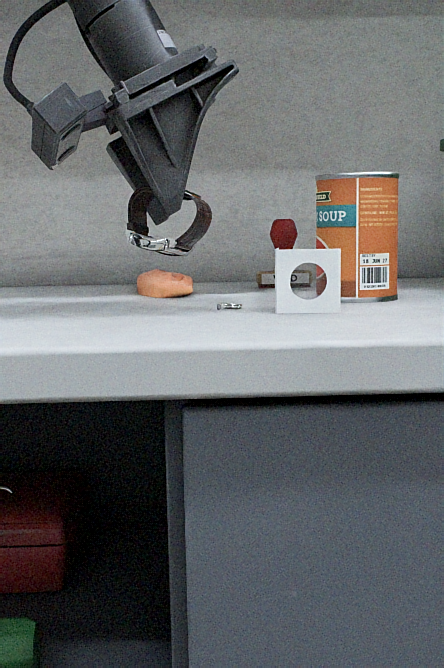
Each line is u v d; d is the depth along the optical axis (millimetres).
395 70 937
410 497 496
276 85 936
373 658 512
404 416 489
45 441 968
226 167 949
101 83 930
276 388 474
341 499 495
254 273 968
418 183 958
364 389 475
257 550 499
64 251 958
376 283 682
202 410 485
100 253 959
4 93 929
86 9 591
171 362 469
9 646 626
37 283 963
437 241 969
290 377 473
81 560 875
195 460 489
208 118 940
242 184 952
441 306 643
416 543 501
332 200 681
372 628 509
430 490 496
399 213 962
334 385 474
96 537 939
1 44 921
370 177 667
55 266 960
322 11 925
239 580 501
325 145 948
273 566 501
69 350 468
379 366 473
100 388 471
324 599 505
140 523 981
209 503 493
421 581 505
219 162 947
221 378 472
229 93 936
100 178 946
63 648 693
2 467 972
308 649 510
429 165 955
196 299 744
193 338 490
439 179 958
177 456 509
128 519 986
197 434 487
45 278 962
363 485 494
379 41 932
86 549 905
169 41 604
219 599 503
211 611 504
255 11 923
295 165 950
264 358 471
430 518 499
